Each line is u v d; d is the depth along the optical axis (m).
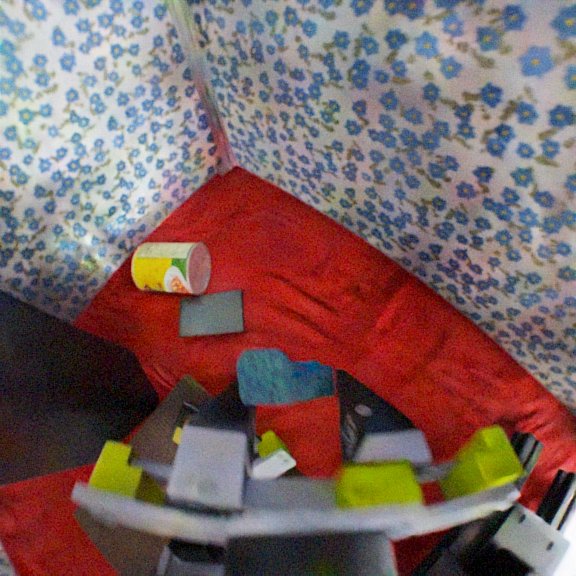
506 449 0.071
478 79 0.129
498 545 0.192
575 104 0.091
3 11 0.100
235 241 0.449
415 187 0.269
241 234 0.453
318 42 0.189
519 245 0.210
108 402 0.246
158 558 0.261
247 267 0.429
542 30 0.075
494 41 0.100
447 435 0.308
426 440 0.310
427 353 0.355
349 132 0.271
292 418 0.342
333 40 0.178
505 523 0.203
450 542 0.216
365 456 0.088
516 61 0.100
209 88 0.344
